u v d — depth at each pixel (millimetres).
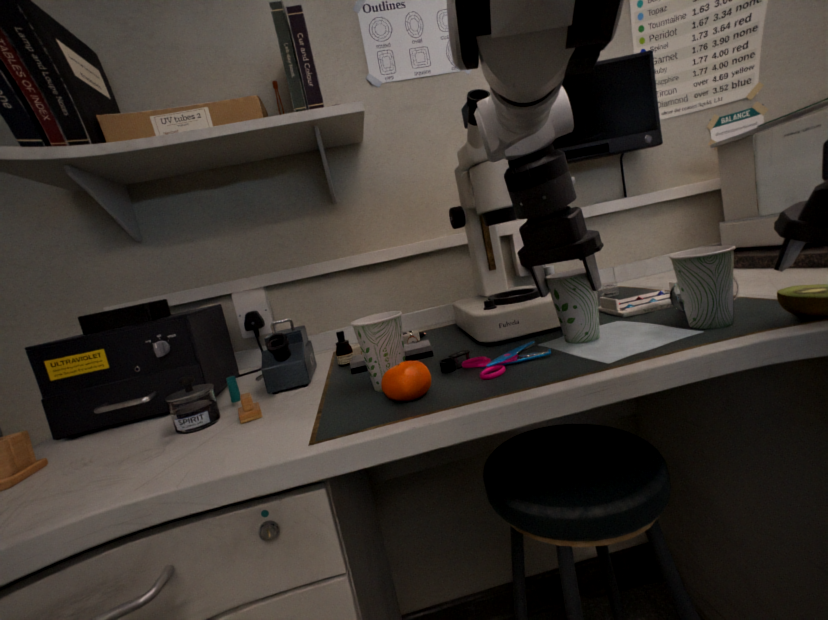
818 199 522
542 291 711
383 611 803
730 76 1185
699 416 977
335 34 1052
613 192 1177
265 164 1058
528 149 602
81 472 602
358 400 647
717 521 1013
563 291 685
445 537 1204
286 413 661
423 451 512
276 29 857
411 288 1130
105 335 767
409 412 555
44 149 800
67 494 541
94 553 496
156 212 1037
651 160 1182
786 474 821
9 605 485
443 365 690
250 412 659
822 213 526
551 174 601
